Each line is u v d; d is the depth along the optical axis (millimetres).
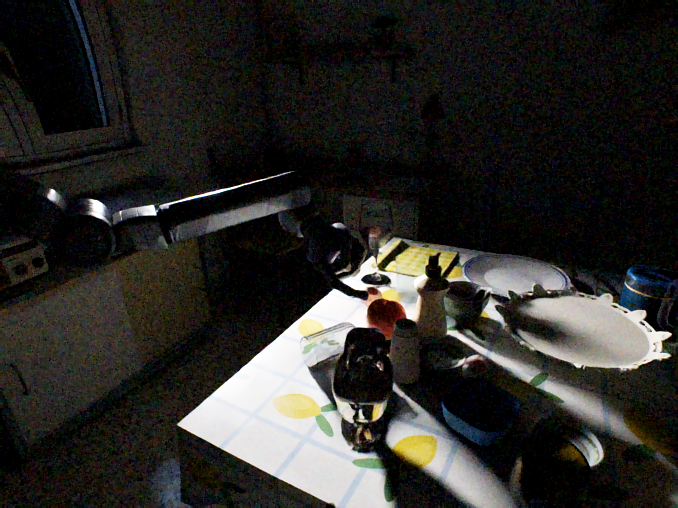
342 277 877
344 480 535
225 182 2474
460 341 811
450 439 591
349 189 2013
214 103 2409
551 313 783
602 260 2134
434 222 2172
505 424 599
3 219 630
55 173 1693
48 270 1530
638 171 1907
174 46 2090
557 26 1854
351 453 575
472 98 2163
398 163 2504
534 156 2119
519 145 2136
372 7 2231
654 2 1703
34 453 1479
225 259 2725
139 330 1777
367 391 641
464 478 529
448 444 583
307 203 904
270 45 2426
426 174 2196
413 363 685
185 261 1941
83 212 690
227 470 601
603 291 972
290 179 871
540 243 1379
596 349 673
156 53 2006
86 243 697
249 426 627
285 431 616
